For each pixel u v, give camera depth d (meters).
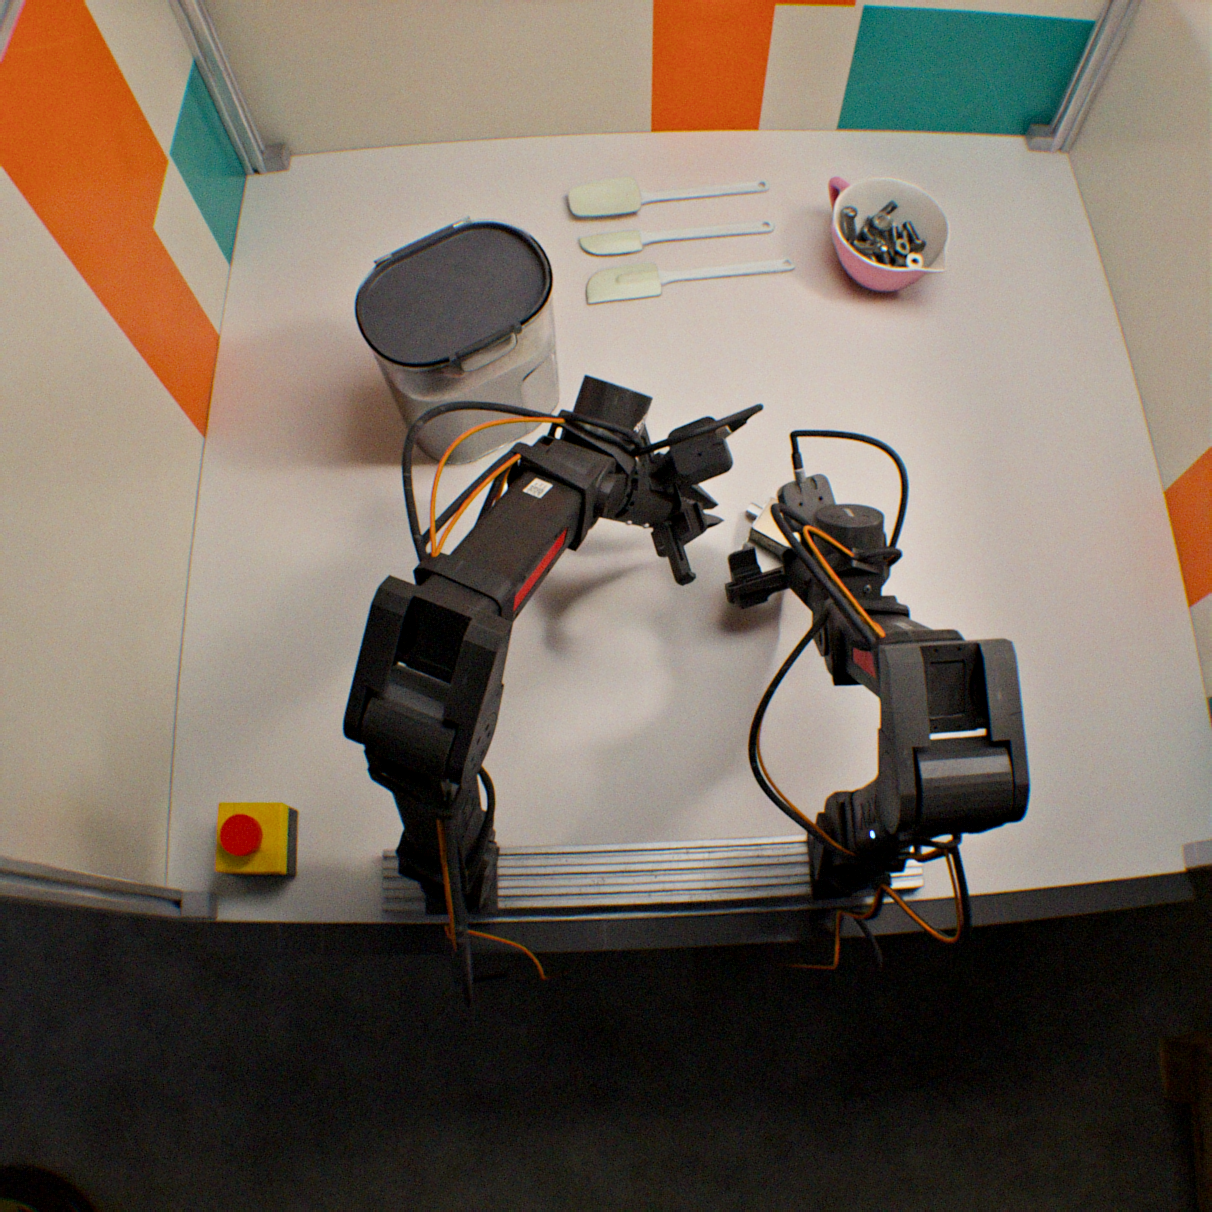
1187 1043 1.480
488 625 0.629
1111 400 1.185
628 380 1.199
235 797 1.046
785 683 1.078
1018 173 1.302
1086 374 1.197
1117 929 1.651
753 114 1.300
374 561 1.130
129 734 0.961
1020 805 0.624
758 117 1.305
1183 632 1.087
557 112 1.288
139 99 0.976
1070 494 1.144
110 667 0.930
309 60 1.171
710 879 0.994
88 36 0.854
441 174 1.308
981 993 1.625
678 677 1.082
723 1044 1.611
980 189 1.292
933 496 1.145
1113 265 1.223
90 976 1.650
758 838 1.006
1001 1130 1.548
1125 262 1.190
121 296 0.960
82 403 0.884
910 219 1.221
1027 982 1.628
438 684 0.667
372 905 1.009
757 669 1.083
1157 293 1.119
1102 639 1.087
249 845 0.952
